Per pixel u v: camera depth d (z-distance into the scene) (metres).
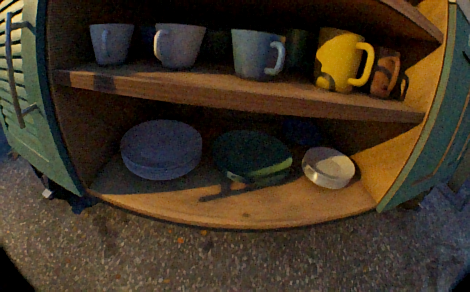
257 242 0.405
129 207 0.225
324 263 0.318
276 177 0.325
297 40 0.357
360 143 0.389
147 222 0.395
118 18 0.293
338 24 0.386
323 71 0.248
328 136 0.556
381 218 0.445
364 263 0.280
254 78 0.227
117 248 0.268
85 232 0.257
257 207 0.282
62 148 0.172
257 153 0.420
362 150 0.375
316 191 0.328
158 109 0.602
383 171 0.286
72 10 0.159
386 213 0.463
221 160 0.363
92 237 0.257
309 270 0.302
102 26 0.179
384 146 0.302
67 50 0.170
